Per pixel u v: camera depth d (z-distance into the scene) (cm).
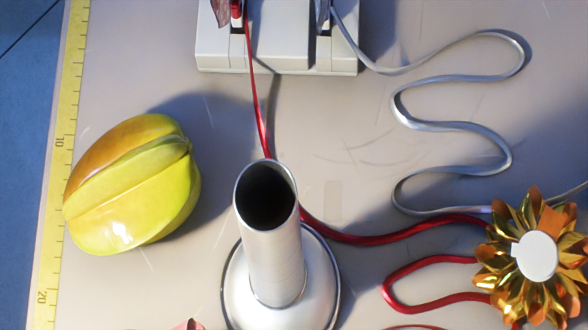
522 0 86.2
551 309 76.8
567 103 83.2
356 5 84.0
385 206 81.2
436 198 81.2
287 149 83.1
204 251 80.8
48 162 83.7
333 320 78.0
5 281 176.7
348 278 79.6
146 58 86.2
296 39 83.3
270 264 69.3
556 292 75.8
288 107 84.2
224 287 79.2
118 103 85.1
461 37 85.4
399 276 79.3
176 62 85.9
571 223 77.7
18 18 192.4
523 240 76.3
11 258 178.0
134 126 79.3
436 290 79.0
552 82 83.8
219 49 83.4
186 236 81.3
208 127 84.0
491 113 83.2
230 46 83.4
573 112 82.9
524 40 85.1
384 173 82.1
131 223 76.8
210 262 80.5
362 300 79.0
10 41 191.0
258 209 71.9
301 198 81.8
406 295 79.0
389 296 78.8
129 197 77.3
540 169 81.6
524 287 76.5
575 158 81.7
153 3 87.8
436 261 79.6
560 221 77.0
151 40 86.7
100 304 79.9
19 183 182.2
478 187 81.4
